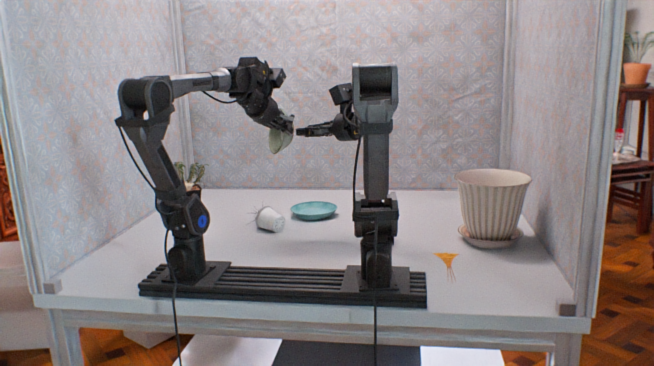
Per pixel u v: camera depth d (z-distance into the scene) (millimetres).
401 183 1929
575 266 1005
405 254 1342
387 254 1067
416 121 1865
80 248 1372
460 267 1251
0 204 3095
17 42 1139
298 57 1874
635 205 3641
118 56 1548
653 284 2896
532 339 1050
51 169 1257
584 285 986
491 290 1129
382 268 1057
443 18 1766
